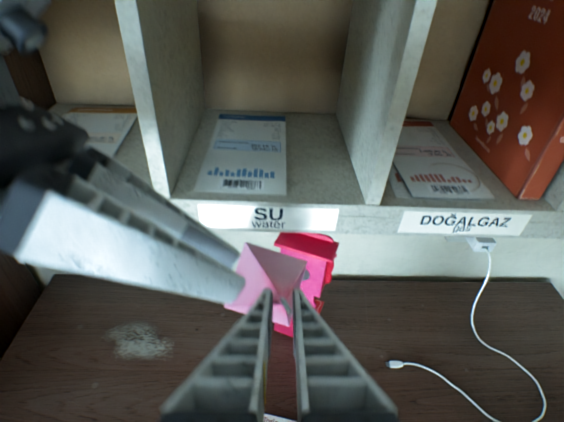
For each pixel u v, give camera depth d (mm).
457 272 814
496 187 417
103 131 457
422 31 267
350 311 721
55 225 135
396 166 431
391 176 417
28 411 533
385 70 321
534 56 374
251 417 103
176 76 367
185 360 618
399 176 419
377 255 769
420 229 395
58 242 139
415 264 791
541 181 383
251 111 545
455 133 529
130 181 214
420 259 781
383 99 324
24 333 635
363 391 119
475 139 482
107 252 149
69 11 452
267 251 324
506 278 834
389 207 374
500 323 718
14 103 160
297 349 141
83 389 566
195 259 169
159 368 603
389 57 310
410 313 726
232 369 132
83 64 495
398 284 785
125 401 556
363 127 391
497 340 686
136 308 694
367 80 380
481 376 626
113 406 549
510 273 823
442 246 757
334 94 535
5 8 140
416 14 260
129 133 466
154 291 729
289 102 541
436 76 521
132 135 462
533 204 394
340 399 119
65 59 490
